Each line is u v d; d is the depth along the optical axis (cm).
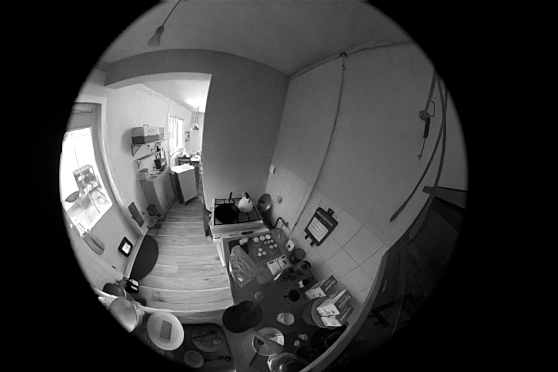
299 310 30.2
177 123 235.7
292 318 22.0
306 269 44.0
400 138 17.8
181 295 51.1
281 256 67.3
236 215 96.0
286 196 95.9
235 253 64.6
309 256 61.9
